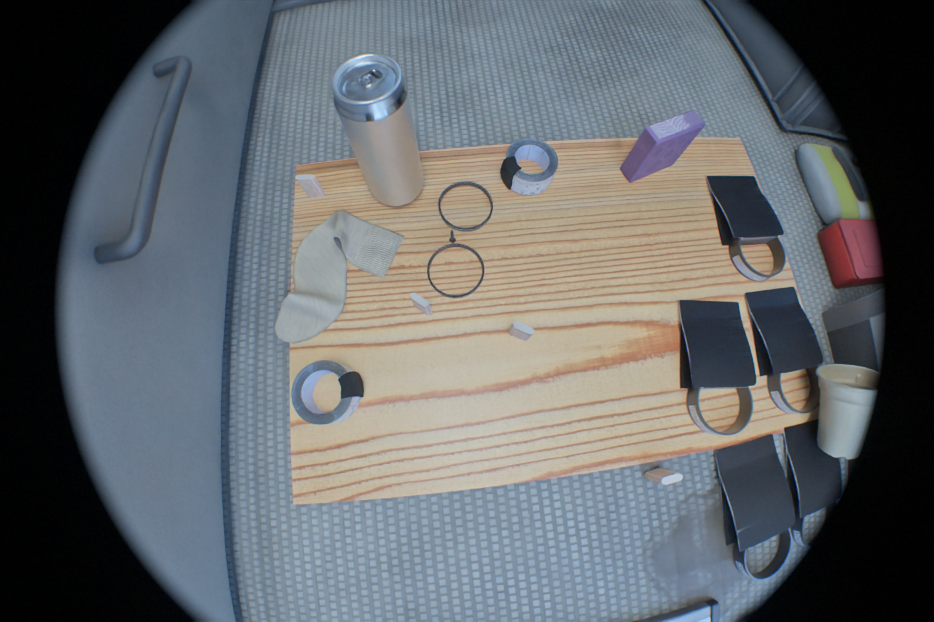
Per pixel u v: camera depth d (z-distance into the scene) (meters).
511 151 0.416
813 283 0.413
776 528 0.314
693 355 0.365
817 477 0.333
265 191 0.432
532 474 0.351
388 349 0.382
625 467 0.355
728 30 0.518
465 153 0.448
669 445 0.360
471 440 0.359
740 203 0.422
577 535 0.337
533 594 0.322
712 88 0.494
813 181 0.434
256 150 0.449
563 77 0.488
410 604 0.318
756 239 0.405
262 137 0.455
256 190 0.433
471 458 0.355
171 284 0.284
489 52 0.499
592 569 0.329
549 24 0.520
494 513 0.342
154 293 0.263
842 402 0.303
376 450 0.355
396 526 0.337
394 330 0.387
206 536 0.279
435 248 0.414
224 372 0.373
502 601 0.320
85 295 0.195
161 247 0.274
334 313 0.384
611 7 0.538
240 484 0.343
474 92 0.477
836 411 0.311
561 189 0.437
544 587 0.324
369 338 0.385
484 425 0.363
